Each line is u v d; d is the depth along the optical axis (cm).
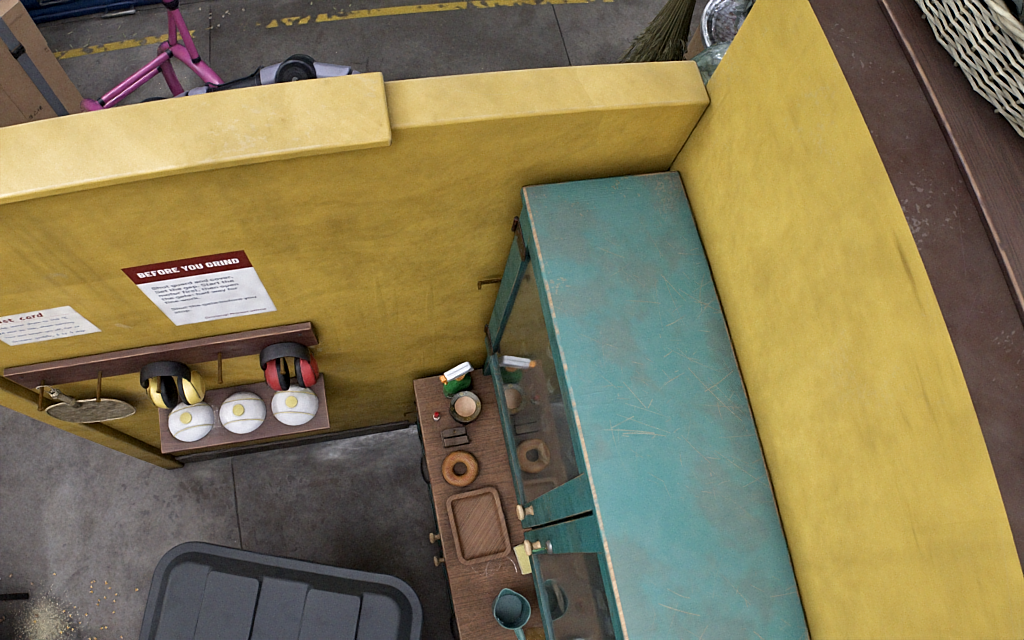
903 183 65.5
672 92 97.2
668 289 104.4
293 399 178.6
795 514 92.3
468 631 185.3
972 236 64.8
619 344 100.5
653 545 91.9
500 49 353.5
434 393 205.4
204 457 262.8
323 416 183.9
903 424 68.6
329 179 97.3
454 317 166.9
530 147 100.6
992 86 67.2
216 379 174.9
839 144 72.0
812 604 90.1
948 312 61.4
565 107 93.6
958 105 69.5
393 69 340.6
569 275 102.8
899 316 67.1
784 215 85.1
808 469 87.8
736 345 103.0
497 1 364.1
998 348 61.0
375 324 160.1
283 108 85.5
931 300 62.3
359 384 208.3
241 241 108.7
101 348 137.9
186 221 98.9
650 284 104.2
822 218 77.4
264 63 332.1
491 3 363.0
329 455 277.3
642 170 114.3
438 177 103.5
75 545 250.5
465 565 191.0
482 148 98.3
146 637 147.1
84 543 251.3
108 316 123.7
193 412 174.5
